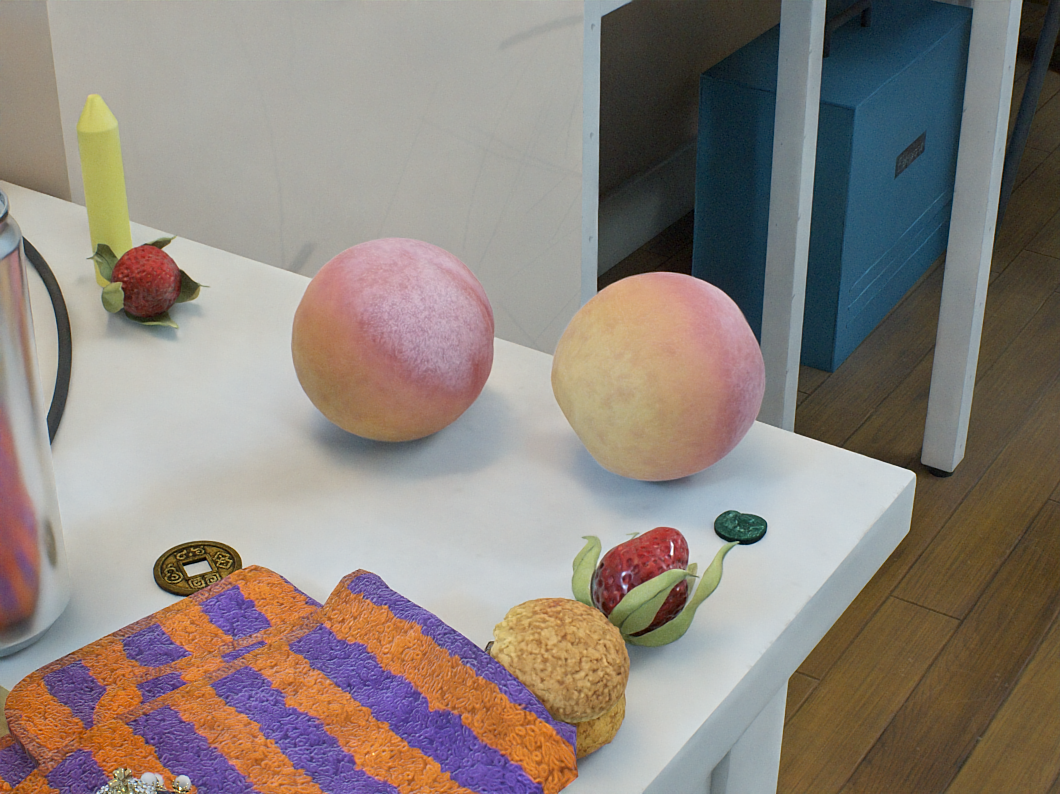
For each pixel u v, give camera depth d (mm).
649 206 2462
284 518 610
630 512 612
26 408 510
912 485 630
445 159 1128
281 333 725
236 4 919
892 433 2047
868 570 613
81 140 728
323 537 600
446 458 642
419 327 609
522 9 1154
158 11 871
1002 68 1704
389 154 1075
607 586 538
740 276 2178
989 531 1872
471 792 463
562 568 584
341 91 1017
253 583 559
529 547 594
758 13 2624
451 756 473
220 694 504
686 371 582
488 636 553
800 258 1811
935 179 2337
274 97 968
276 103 971
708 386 584
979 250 1808
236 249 978
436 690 488
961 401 1901
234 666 514
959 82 2321
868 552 607
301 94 987
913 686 1653
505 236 1218
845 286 2120
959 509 1909
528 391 683
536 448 648
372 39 1027
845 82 2057
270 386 688
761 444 649
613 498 619
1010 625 1730
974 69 1721
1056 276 2398
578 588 536
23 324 502
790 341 1853
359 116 1039
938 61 2216
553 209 1263
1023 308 2316
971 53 1716
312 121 1002
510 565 585
